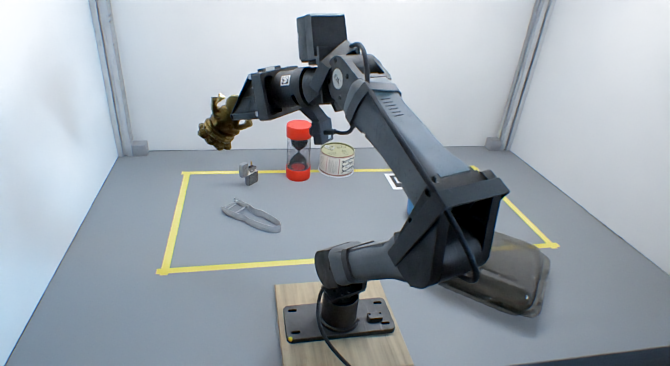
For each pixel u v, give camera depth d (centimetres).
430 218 40.4
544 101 132.5
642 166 100.6
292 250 93.0
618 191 107.2
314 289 81.0
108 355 66.9
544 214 114.0
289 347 69.0
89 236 92.1
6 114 66.6
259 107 64.7
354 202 112.3
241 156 131.0
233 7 114.6
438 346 73.2
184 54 118.1
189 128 128.8
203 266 86.4
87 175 100.3
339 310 69.2
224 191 112.4
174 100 123.8
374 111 49.2
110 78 114.7
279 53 122.8
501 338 75.8
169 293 79.3
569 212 115.8
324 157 122.6
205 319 74.6
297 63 125.2
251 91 65.5
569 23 121.5
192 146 131.8
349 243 66.7
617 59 106.4
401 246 45.9
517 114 143.4
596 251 100.9
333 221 103.9
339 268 63.7
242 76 124.1
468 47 132.7
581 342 76.3
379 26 124.4
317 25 58.1
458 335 75.6
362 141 142.0
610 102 108.8
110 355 67.0
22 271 70.1
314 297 79.2
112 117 119.0
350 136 140.3
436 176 42.2
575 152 120.7
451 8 125.7
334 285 66.7
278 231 98.3
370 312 74.4
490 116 146.5
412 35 127.5
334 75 56.1
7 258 65.8
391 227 103.4
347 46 57.5
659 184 96.6
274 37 120.4
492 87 141.1
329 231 100.1
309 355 68.0
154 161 124.1
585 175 117.4
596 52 112.6
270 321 75.3
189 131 129.3
